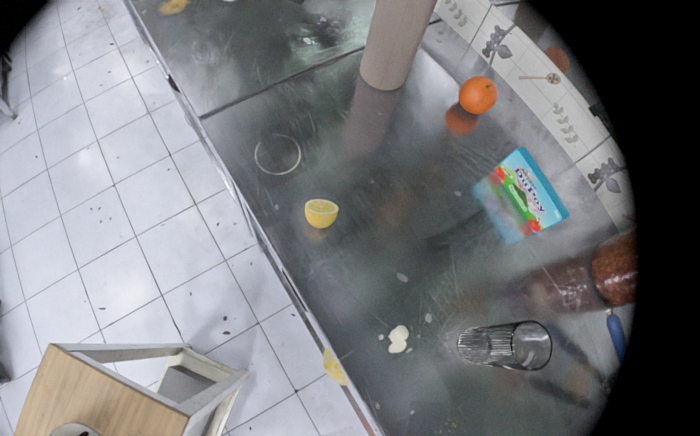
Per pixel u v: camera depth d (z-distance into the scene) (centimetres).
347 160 57.7
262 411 125.8
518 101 61.8
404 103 61.2
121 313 136.8
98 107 167.8
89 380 51.9
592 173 56.4
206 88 62.6
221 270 141.6
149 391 55.1
